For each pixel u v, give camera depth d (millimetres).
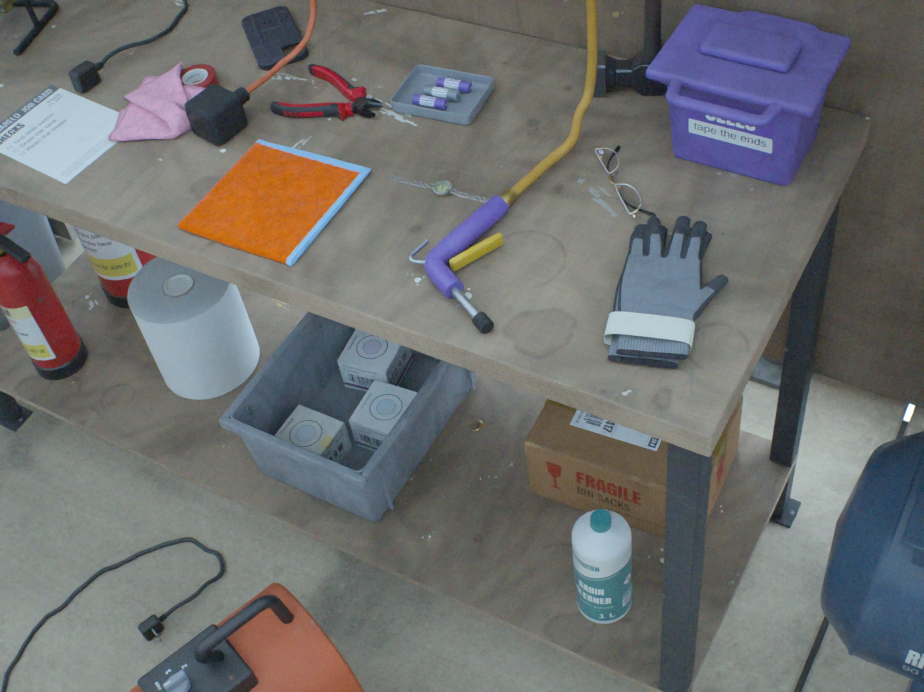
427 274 1347
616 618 1817
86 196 1539
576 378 1239
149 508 2283
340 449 2069
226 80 1675
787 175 1378
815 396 2275
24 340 2226
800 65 1312
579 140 1494
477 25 1692
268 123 1595
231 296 2125
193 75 1676
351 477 1860
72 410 2249
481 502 2004
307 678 1696
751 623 1978
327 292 1366
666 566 1464
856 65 1425
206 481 2100
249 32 1733
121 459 2372
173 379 2198
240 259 1421
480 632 2028
